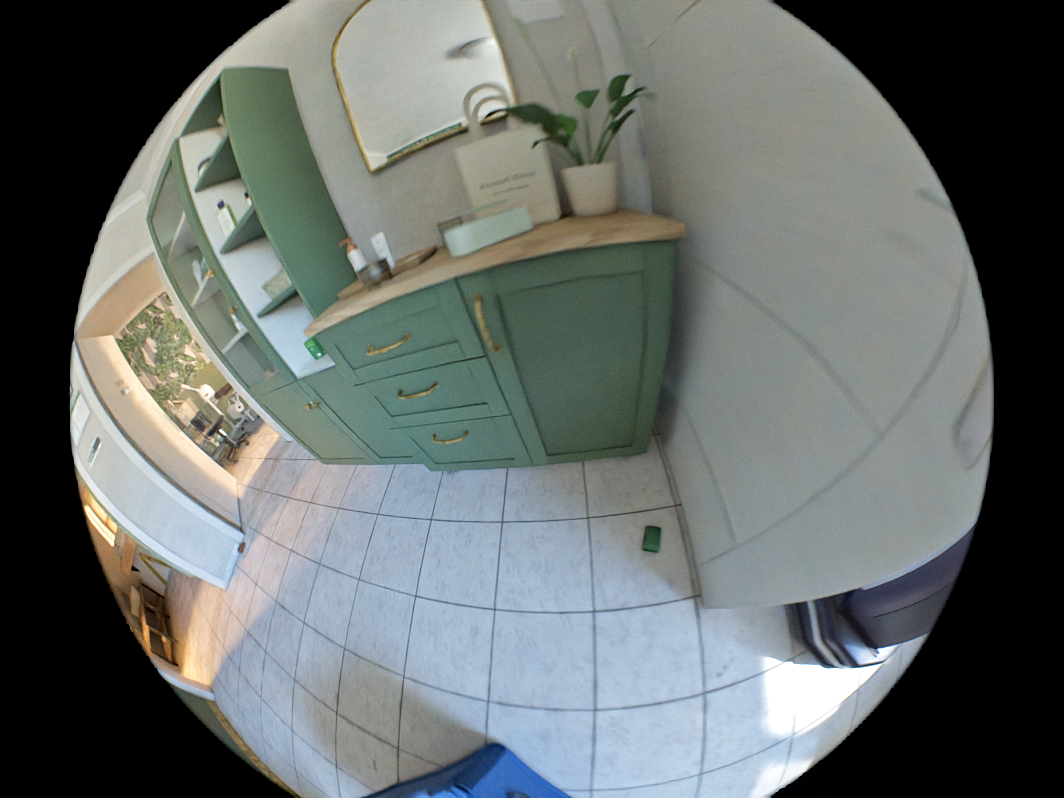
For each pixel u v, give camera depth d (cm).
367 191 58.9
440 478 110.8
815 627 23.1
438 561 82.5
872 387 11.8
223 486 118.3
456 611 67.8
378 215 65.7
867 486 11.9
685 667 40.2
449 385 66.1
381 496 109.4
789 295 23.2
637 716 33.0
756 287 30.0
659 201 54.6
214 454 168.7
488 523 90.8
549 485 97.2
